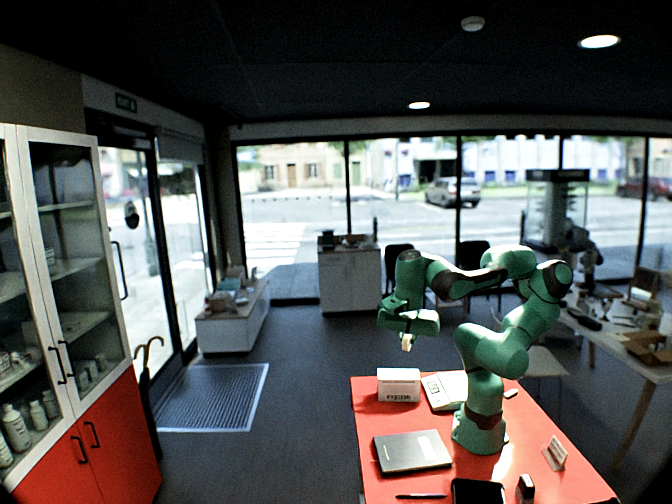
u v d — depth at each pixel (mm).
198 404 2783
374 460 1042
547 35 1747
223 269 4761
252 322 3674
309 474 2057
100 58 1770
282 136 4477
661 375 1516
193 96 2861
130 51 1735
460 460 1023
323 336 3939
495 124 4475
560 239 3307
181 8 1344
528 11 1468
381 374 1359
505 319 1077
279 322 4384
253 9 1421
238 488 1959
